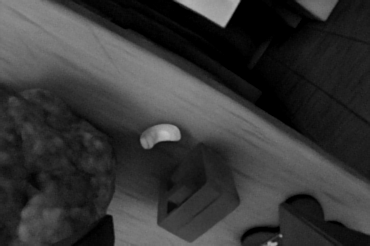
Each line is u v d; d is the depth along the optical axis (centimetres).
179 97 18.7
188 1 22.6
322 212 23.3
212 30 100.4
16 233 9.5
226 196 16.3
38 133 11.8
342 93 50.3
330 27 63.7
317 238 7.6
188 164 20.1
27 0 15.4
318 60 62.8
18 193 9.9
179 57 51.0
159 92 18.5
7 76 17.5
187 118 19.4
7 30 16.1
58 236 10.2
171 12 97.0
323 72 59.0
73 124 15.3
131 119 19.3
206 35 101.2
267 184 22.4
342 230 7.3
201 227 17.4
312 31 71.2
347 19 58.4
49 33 16.4
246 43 102.9
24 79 17.7
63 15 16.0
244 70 73.1
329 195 23.4
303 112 59.7
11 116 11.2
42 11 15.8
